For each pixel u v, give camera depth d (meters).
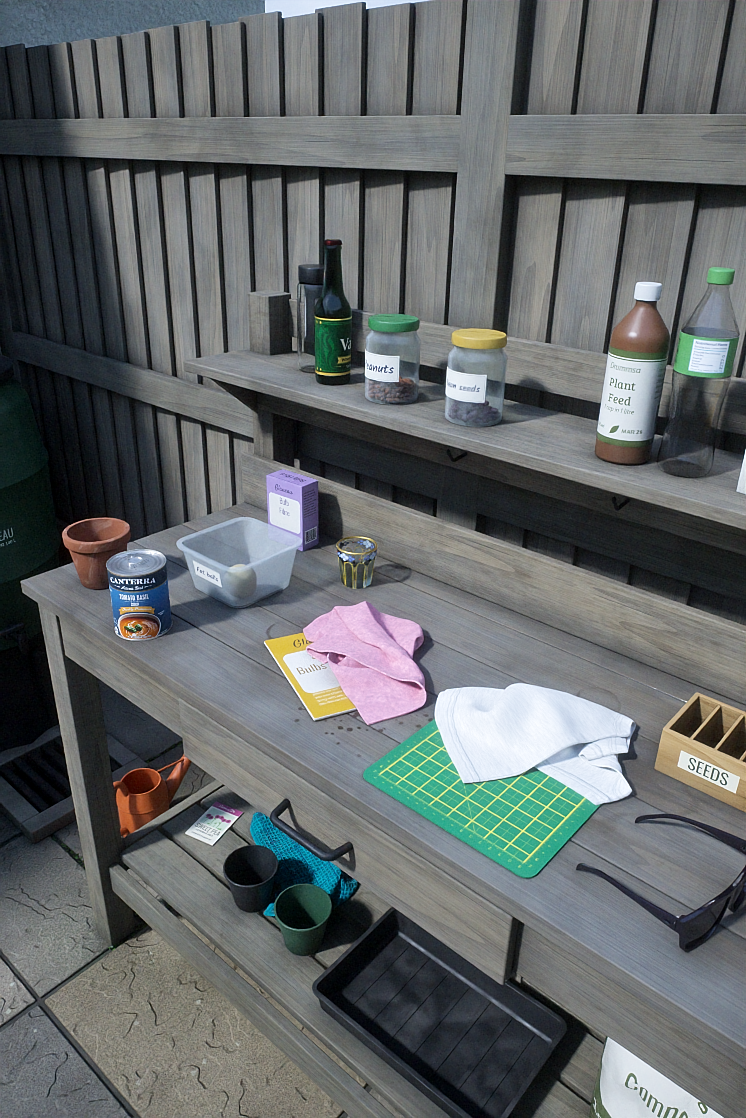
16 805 2.077
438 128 1.286
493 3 1.165
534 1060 1.315
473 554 1.383
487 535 1.371
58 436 2.471
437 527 1.417
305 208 1.552
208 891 1.604
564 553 1.411
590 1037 1.355
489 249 1.294
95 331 2.159
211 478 2.036
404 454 1.548
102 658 1.344
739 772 0.944
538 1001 1.355
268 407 1.609
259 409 1.657
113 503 2.388
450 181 1.327
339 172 1.475
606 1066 1.151
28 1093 1.484
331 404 1.312
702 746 0.966
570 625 1.297
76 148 1.921
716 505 0.953
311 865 1.641
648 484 1.008
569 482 1.217
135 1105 1.471
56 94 1.959
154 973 1.709
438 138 1.291
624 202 1.157
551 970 0.862
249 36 1.517
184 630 1.288
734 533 1.077
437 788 0.977
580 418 1.256
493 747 1.040
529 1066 1.306
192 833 1.735
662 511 1.134
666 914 0.767
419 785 0.981
